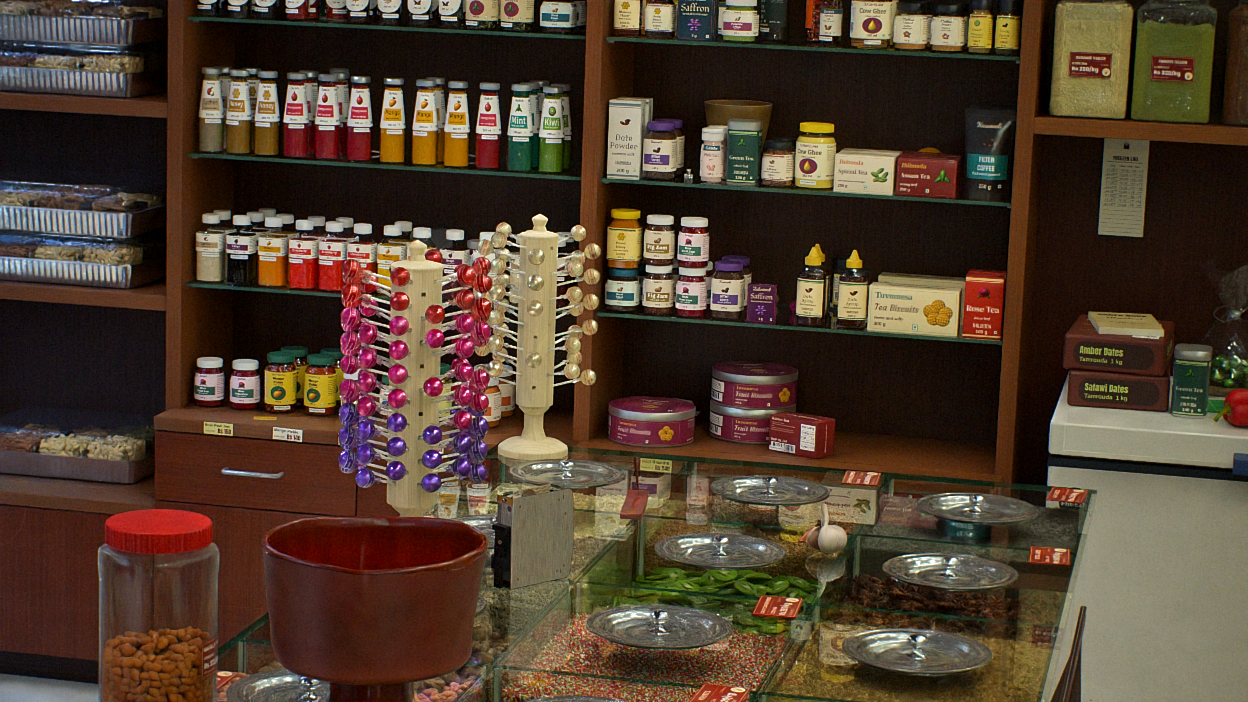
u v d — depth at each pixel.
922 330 5.591
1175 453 5.125
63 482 6.064
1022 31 5.406
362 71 6.063
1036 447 5.859
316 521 2.922
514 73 5.985
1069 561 3.819
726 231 5.935
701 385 6.006
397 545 2.948
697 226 5.667
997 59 5.447
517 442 4.391
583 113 5.964
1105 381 5.313
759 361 5.940
